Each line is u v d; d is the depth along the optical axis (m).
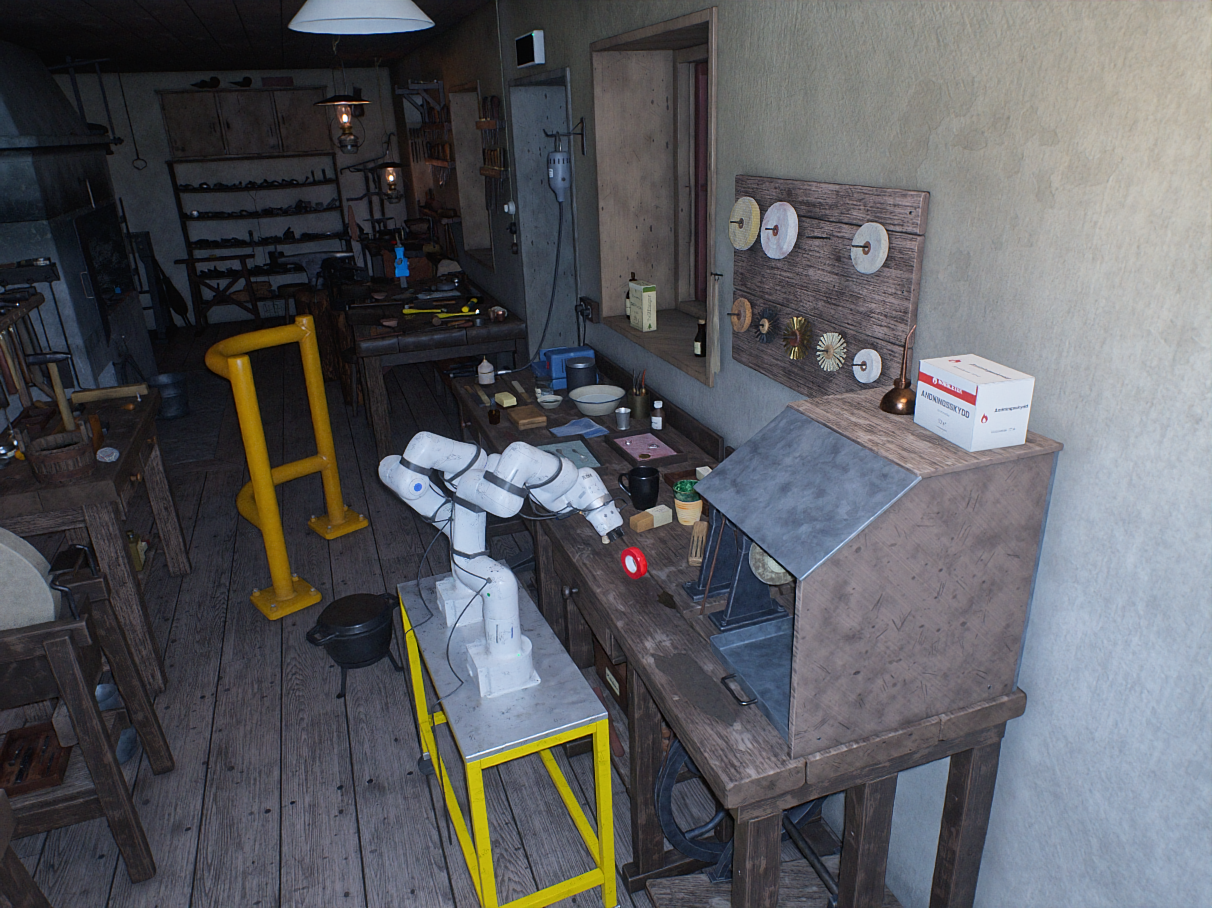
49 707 2.868
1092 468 1.314
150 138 8.123
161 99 7.836
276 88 8.101
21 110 4.607
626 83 3.117
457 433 5.396
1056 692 1.459
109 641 2.360
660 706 1.566
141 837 2.189
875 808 1.498
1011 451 1.299
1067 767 1.463
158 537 3.697
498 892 2.158
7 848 1.596
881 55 1.616
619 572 1.954
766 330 2.097
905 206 1.589
